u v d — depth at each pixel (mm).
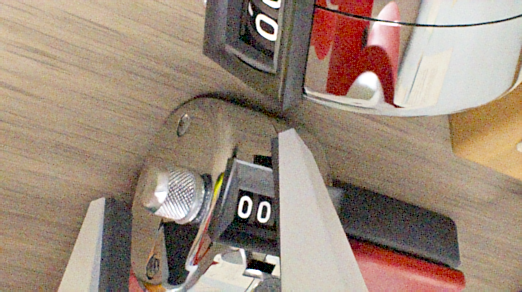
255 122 186
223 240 172
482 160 200
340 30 102
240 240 174
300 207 162
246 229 175
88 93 198
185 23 176
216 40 115
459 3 100
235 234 174
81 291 175
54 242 273
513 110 187
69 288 177
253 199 179
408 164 229
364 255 230
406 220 244
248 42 121
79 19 175
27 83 195
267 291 172
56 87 196
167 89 197
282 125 192
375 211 238
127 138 216
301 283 151
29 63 188
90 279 176
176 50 184
